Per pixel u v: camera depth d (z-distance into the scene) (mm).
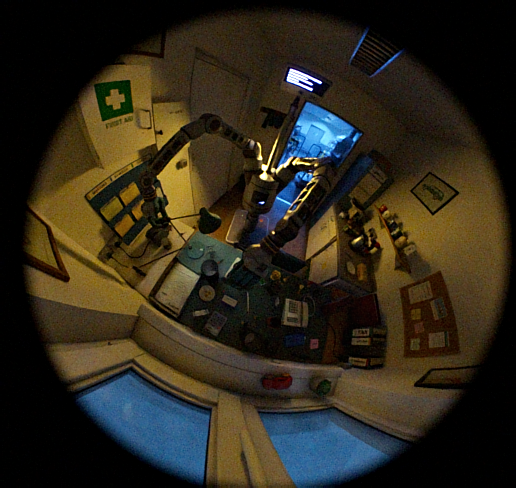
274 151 865
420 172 651
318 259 1613
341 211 1632
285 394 311
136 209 605
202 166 1259
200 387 214
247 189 1105
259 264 448
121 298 297
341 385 340
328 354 754
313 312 913
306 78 292
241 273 455
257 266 449
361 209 1400
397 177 1029
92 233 316
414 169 733
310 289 1022
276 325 725
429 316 376
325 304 912
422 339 344
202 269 682
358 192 1481
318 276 1429
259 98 1107
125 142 248
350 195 1574
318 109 2903
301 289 950
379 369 451
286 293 940
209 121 379
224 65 364
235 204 2282
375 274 1112
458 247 278
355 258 1206
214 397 193
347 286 1097
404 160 881
